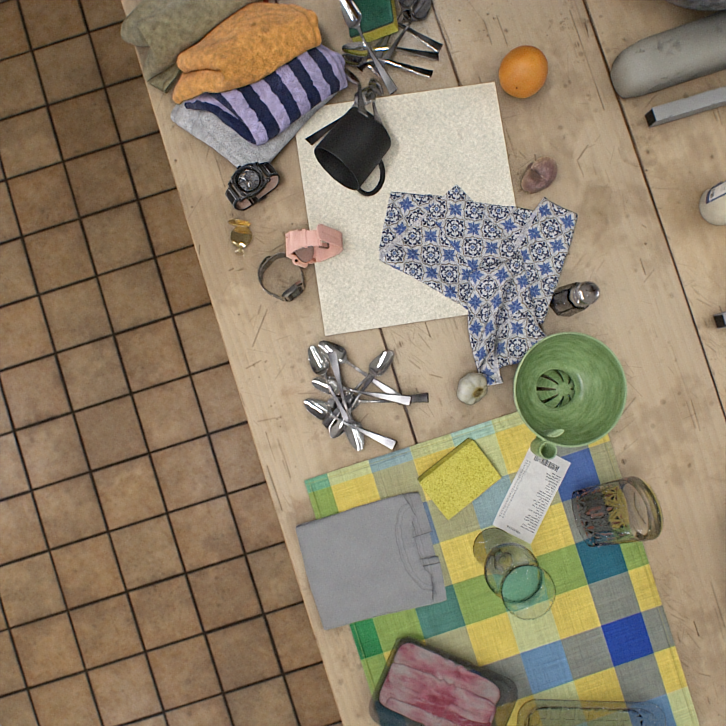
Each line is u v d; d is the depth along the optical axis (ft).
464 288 2.479
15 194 5.335
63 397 5.269
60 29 5.400
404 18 2.527
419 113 2.530
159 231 5.340
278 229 2.513
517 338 2.467
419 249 2.491
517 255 2.453
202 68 2.267
